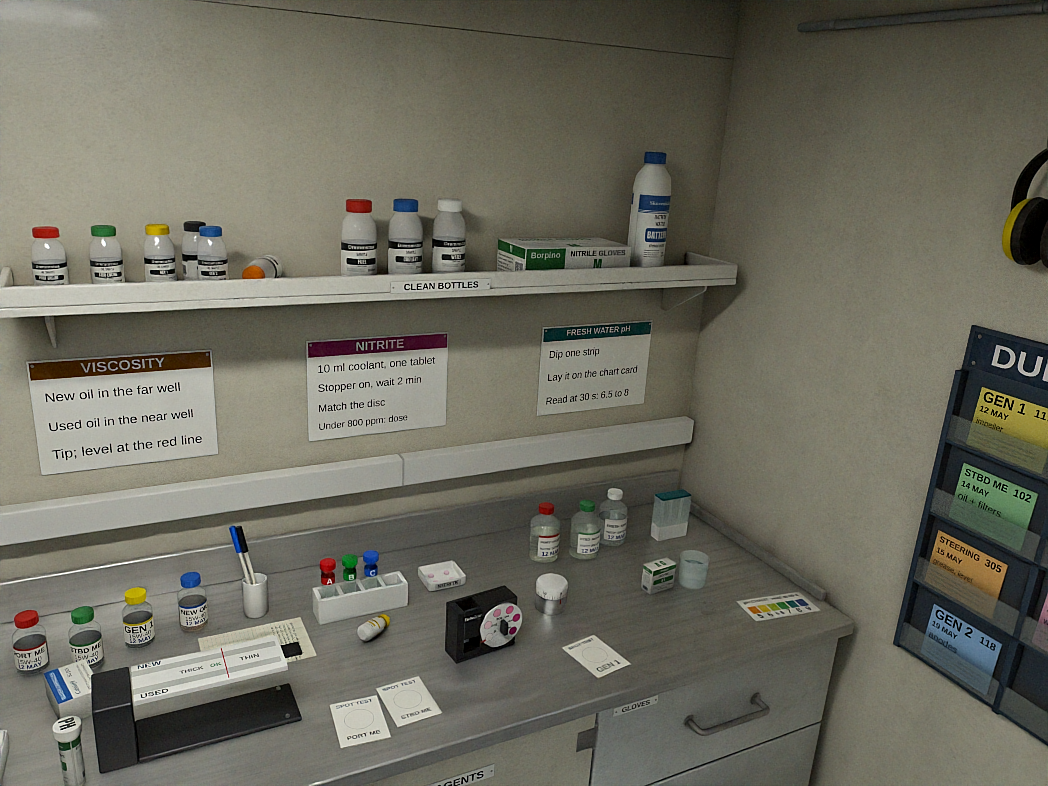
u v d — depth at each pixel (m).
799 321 1.728
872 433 1.589
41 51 1.264
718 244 1.929
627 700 1.411
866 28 1.516
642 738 1.497
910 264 1.481
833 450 1.679
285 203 1.492
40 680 1.342
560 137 1.696
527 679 1.415
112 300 1.257
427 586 1.659
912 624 1.539
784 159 1.723
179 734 1.235
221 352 1.521
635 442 1.990
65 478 1.466
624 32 1.689
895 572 1.572
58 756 1.192
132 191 1.377
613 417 1.981
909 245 1.479
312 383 1.614
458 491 1.846
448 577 1.705
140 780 1.159
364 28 1.462
